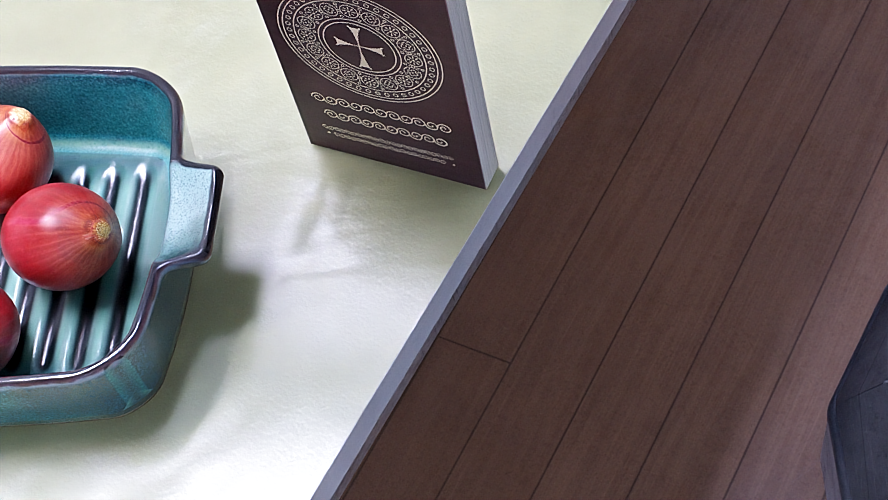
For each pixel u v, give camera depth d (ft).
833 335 5.515
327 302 3.156
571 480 5.344
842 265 5.660
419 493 5.387
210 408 3.059
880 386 4.518
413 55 2.903
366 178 3.308
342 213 3.267
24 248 3.033
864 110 6.009
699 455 5.335
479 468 5.409
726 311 5.618
